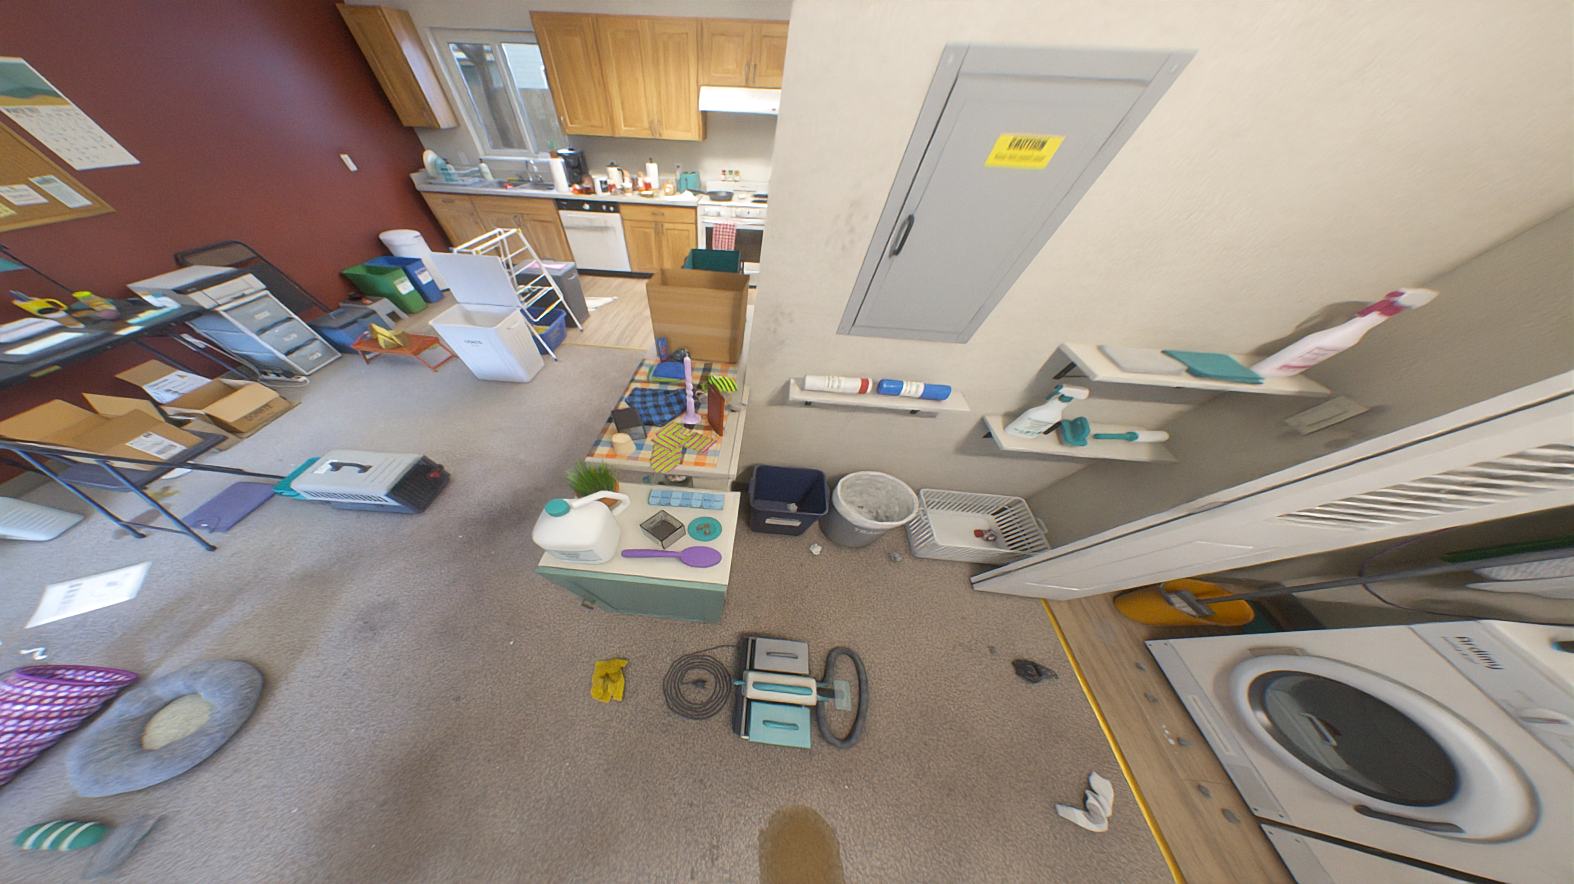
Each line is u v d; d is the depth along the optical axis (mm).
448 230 3825
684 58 2738
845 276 910
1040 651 1470
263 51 2455
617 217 3553
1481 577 1206
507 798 1122
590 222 3619
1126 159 667
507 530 1788
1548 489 642
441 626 1467
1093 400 1192
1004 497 1725
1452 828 810
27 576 1557
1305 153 637
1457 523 753
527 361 2599
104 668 1305
